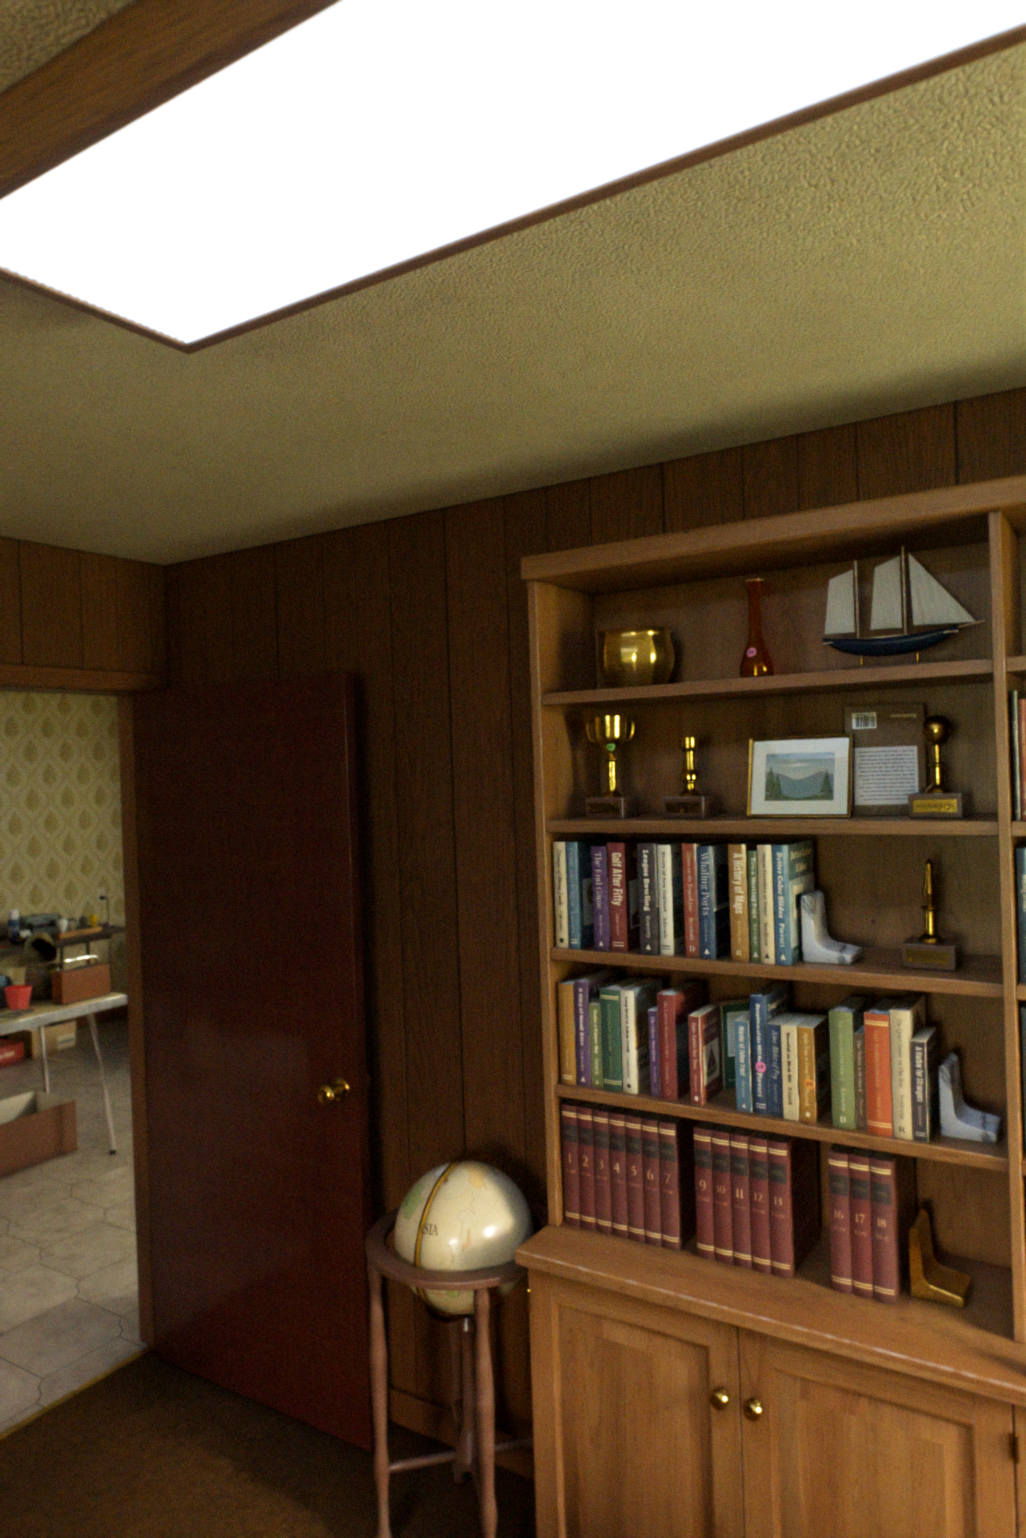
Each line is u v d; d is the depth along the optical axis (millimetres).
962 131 1096
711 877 1962
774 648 2127
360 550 2749
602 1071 2107
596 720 2160
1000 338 1650
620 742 2164
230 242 1127
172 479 2276
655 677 2101
